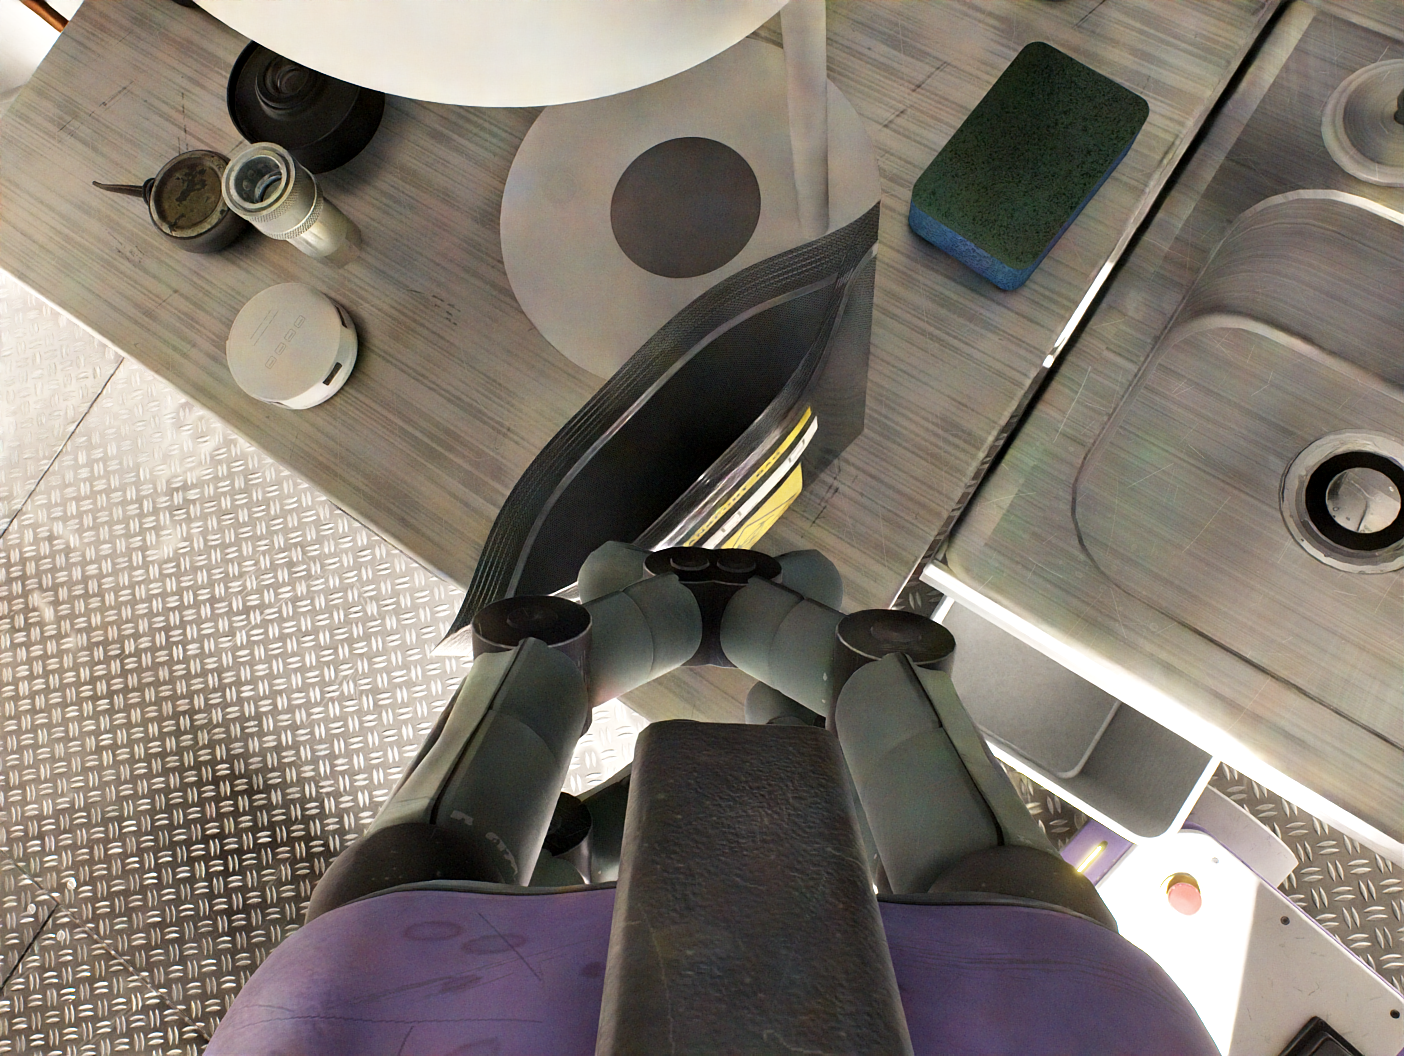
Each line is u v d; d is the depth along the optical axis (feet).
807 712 0.593
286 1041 0.209
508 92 0.636
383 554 4.669
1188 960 3.068
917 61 1.462
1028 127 1.306
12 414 5.175
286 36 0.611
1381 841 1.407
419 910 0.236
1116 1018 0.215
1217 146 1.513
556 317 1.432
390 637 4.592
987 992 0.214
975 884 0.277
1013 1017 0.210
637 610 0.457
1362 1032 2.957
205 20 1.706
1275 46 1.524
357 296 1.560
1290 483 1.787
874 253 0.762
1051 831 3.955
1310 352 1.820
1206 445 1.828
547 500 0.768
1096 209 1.377
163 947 4.528
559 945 0.218
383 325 1.543
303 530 4.764
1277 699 1.372
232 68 1.585
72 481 5.042
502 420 1.480
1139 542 1.820
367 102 1.560
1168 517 1.818
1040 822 3.968
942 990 0.211
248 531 4.816
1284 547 1.774
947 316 1.389
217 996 4.443
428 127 1.591
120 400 5.074
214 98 1.675
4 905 4.702
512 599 0.449
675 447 0.930
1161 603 1.795
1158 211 1.513
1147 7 1.414
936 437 1.362
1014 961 0.224
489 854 0.295
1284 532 1.779
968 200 1.304
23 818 4.764
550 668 0.391
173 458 4.960
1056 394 1.492
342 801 4.497
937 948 0.224
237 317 1.522
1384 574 1.738
